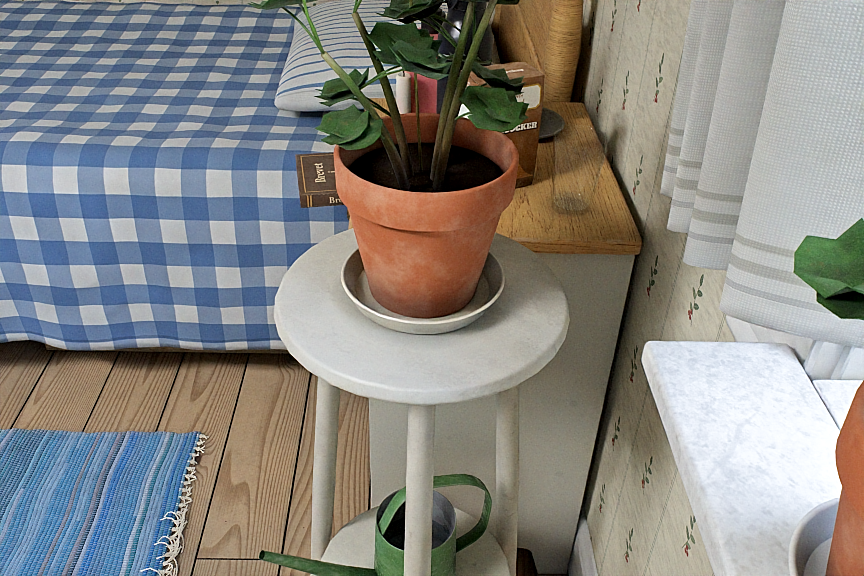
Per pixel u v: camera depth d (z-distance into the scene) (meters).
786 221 0.441
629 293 1.058
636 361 1.021
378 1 1.817
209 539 1.387
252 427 1.607
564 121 1.210
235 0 2.171
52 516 1.410
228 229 1.437
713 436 0.491
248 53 1.867
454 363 0.692
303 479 1.504
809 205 0.430
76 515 1.413
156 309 1.536
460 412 1.124
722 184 0.496
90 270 1.477
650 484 0.953
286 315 0.740
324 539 1.101
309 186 0.985
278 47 1.910
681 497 0.845
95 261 1.469
